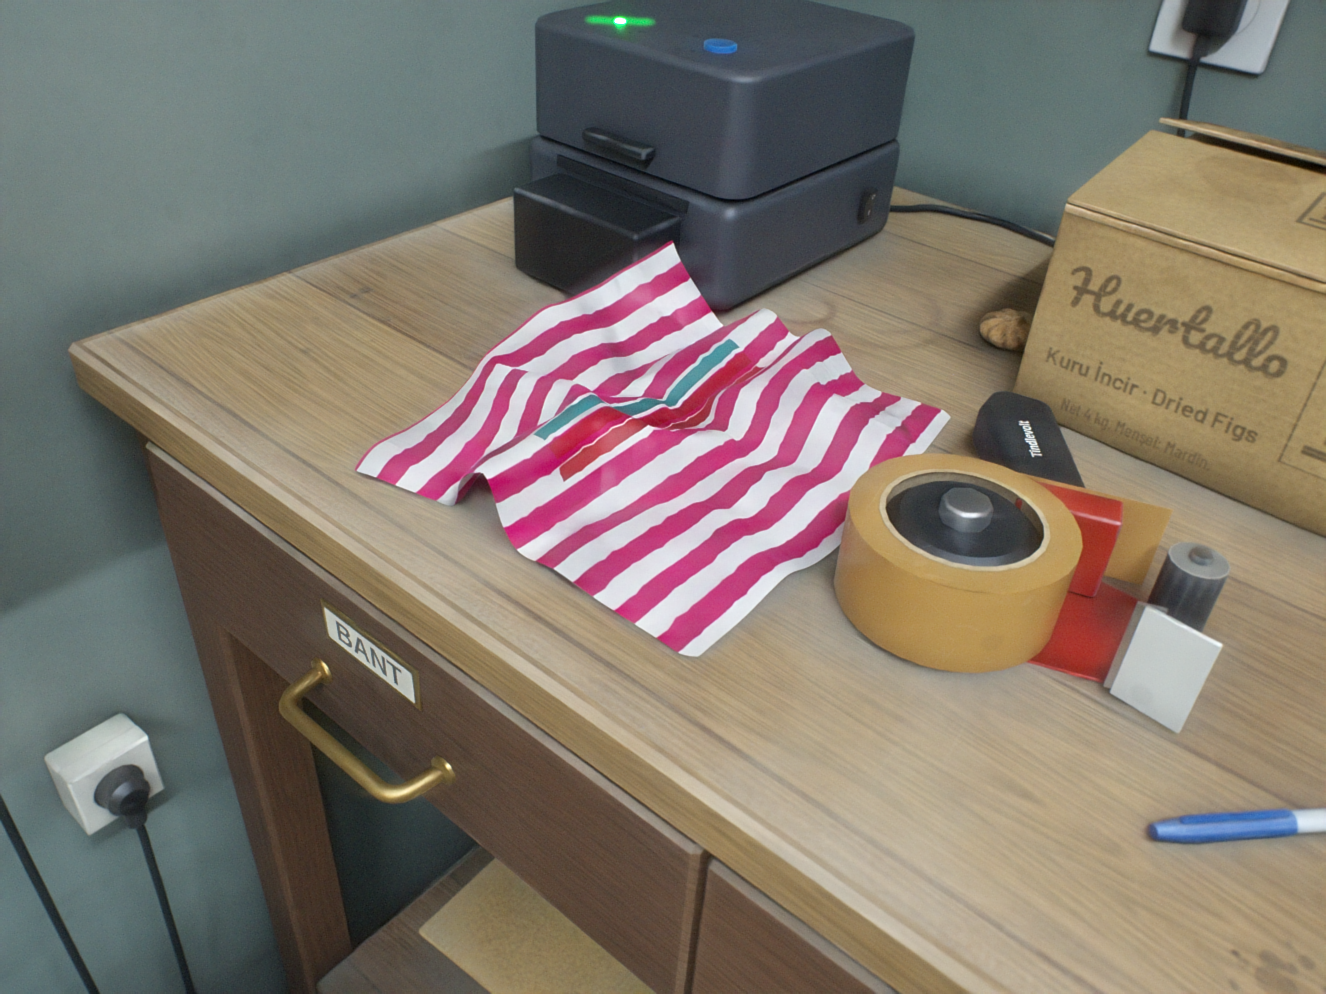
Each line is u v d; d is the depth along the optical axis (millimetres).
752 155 711
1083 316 641
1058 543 498
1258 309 574
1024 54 897
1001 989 376
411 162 875
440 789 611
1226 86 812
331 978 1095
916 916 397
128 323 748
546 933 1104
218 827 1028
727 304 767
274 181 788
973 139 956
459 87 880
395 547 551
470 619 511
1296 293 559
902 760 457
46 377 720
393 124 846
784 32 772
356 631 589
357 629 587
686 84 704
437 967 1110
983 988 378
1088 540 528
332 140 811
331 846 1019
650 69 718
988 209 975
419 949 1125
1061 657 510
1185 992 379
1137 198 612
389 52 816
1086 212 614
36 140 654
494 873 1157
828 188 803
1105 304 629
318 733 605
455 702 551
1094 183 627
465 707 546
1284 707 494
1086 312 639
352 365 695
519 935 1101
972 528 500
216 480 629
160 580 858
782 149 734
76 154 675
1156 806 444
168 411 641
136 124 696
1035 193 941
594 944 1097
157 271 748
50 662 813
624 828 492
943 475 544
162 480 690
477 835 604
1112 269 618
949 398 703
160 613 872
